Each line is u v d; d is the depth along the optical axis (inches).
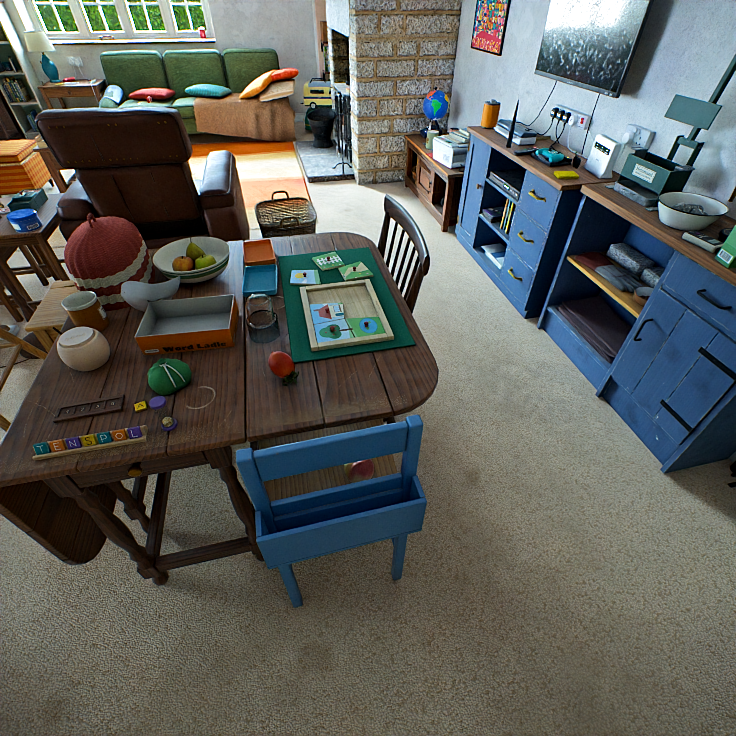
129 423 35.16
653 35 69.19
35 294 101.66
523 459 66.84
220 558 55.08
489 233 111.74
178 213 87.71
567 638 48.52
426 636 48.59
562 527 58.46
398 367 40.60
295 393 37.88
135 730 42.38
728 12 57.98
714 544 56.81
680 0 64.08
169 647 47.67
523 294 92.36
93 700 44.14
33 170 141.58
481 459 66.80
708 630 49.22
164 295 44.33
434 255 117.43
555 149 89.71
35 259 103.70
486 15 115.15
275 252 57.88
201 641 48.12
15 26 181.96
